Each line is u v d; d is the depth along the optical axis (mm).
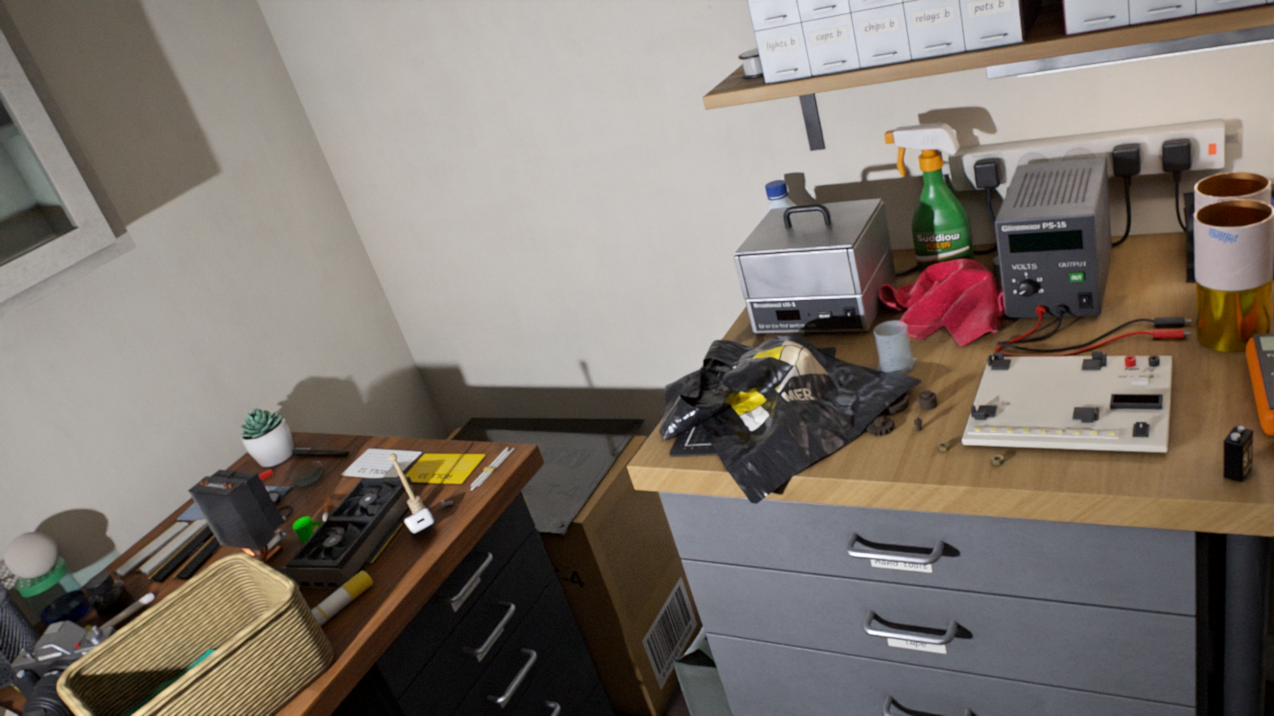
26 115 1318
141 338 1667
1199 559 950
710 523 1216
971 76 1351
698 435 1221
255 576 1267
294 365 1948
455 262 2009
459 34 1701
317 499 1591
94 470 1595
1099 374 1077
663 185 1679
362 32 1795
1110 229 1310
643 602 1909
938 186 1358
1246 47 1183
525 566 1589
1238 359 1048
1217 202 1052
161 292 1700
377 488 1498
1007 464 1007
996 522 1017
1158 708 1052
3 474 1472
